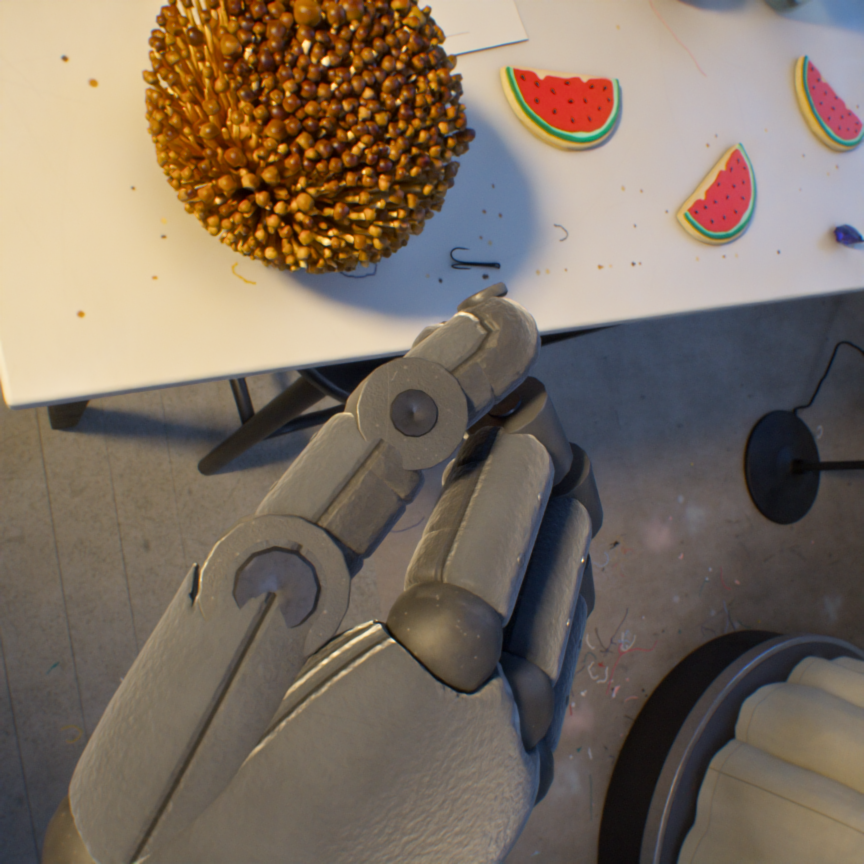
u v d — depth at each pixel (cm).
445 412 11.9
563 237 50.3
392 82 30.1
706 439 161.3
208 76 28.3
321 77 29.9
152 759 10.0
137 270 37.1
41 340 34.9
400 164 31.2
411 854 10.8
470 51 47.5
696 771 132.2
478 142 47.4
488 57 48.2
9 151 34.6
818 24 66.3
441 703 10.7
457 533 12.0
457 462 13.4
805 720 125.5
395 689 10.5
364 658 10.7
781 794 117.4
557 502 15.0
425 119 31.7
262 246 34.1
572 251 50.7
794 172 63.1
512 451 13.1
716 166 57.7
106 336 36.2
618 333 150.6
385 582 123.0
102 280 36.3
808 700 129.5
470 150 47.1
